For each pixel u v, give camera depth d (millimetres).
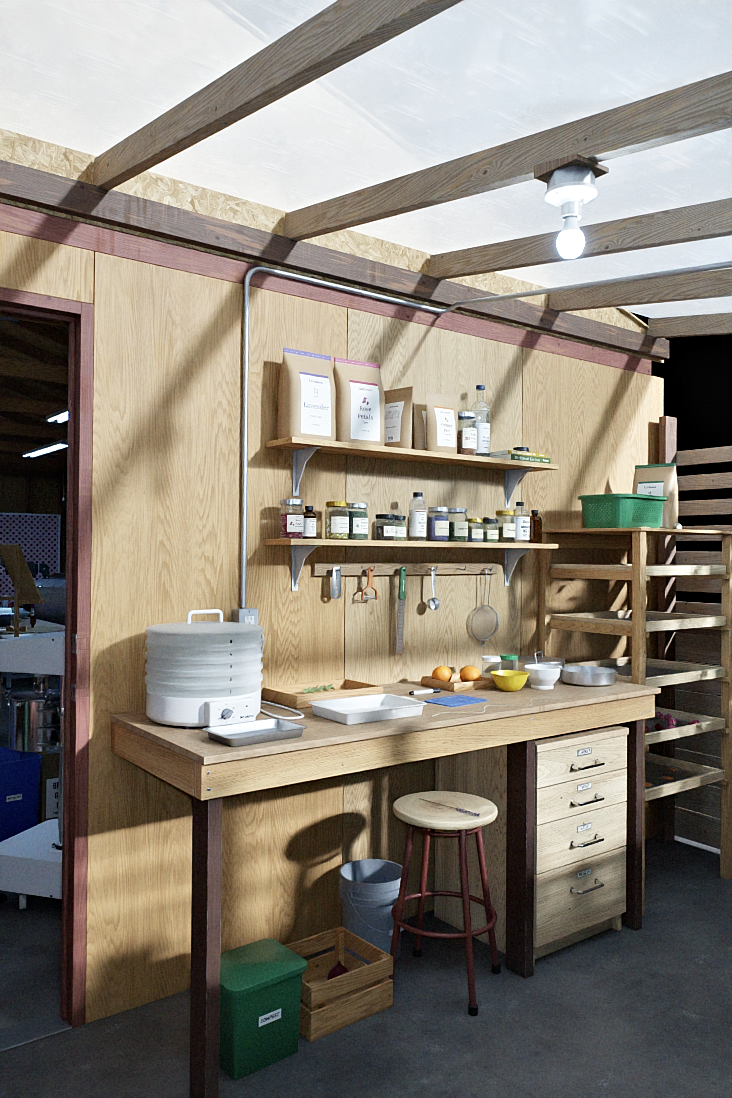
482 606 3315
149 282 2527
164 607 2552
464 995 2579
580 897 2873
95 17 2432
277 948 2361
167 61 2564
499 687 2918
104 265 2445
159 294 2546
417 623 3154
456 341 3278
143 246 2516
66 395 7586
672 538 4005
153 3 2538
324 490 2904
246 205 2725
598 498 3391
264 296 2764
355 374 2863
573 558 3693
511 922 2734
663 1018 2461
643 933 3012
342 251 2953
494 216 3406
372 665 3026
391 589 3080
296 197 2840
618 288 3306
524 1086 2141
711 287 2989
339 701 2536
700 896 3344
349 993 2568
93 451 2424
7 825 3871
